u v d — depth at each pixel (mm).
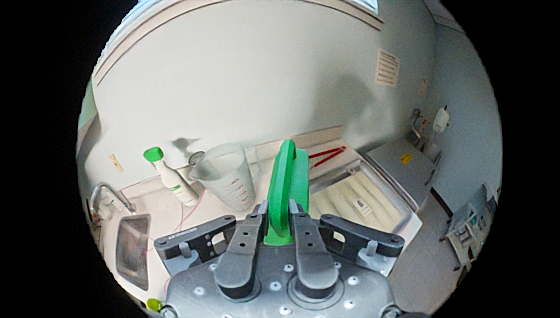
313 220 84
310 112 507
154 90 213
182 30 150
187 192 331
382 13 240
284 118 482
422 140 1104
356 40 345
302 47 327
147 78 174
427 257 484
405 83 604
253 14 208
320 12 246
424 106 1010
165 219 296
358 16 256
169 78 223
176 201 368
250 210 368
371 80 502
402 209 302
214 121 380
